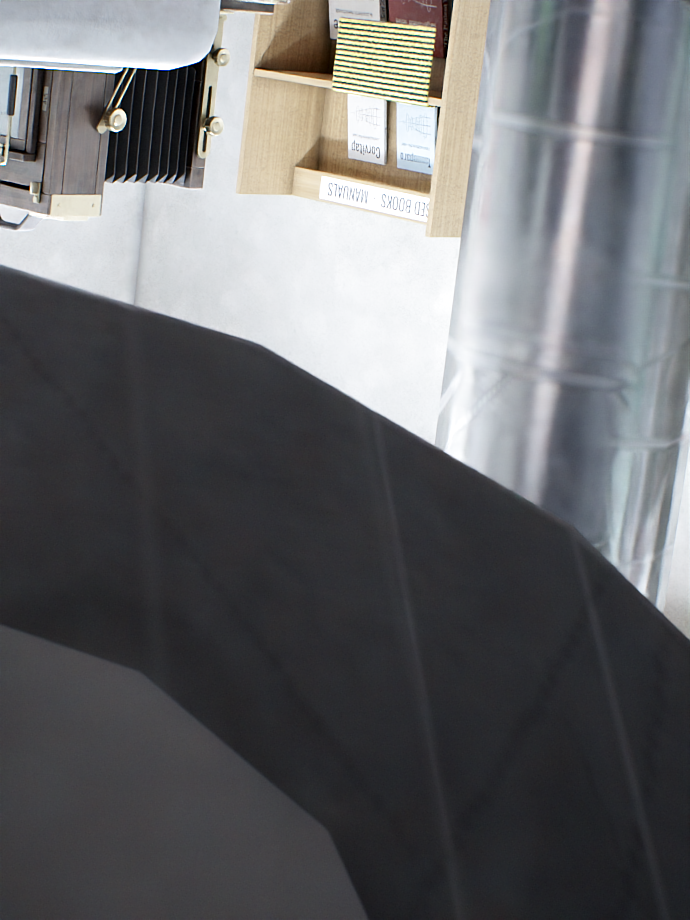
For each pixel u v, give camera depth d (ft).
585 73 0.330
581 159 0.333
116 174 7.997
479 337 0.347
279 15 19.910
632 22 0.327
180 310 22.379
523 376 0.341
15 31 0.866
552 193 0.335
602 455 0.342
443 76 19.433
